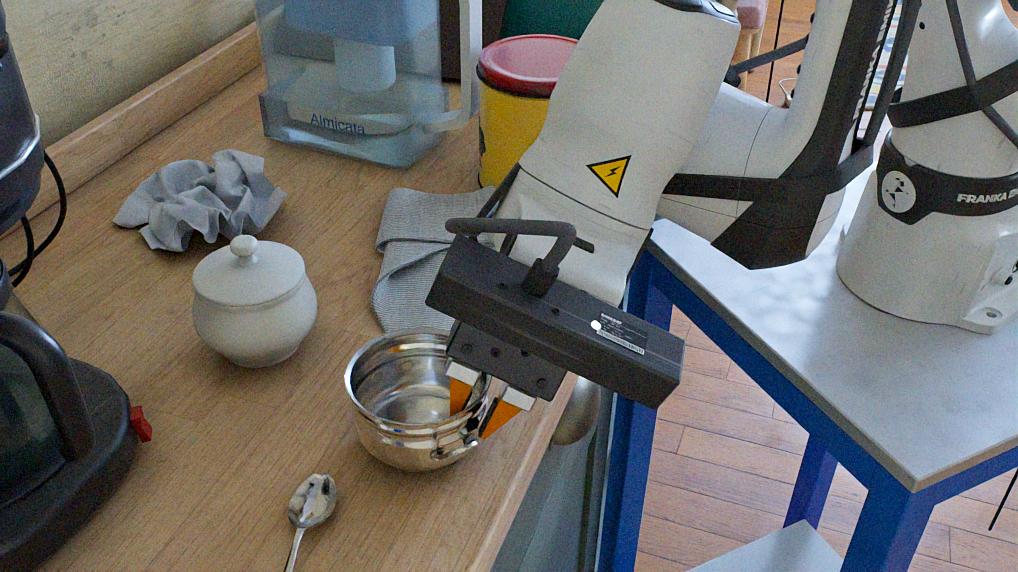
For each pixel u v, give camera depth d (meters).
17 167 0.465
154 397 0.662
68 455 0.521
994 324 0.829
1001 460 0.748
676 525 1.670
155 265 0.792
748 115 0.576
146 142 0.968
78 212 0.857
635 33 0.501
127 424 0.595
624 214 0.523
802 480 1.408
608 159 0.514
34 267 0.787
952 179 0.776
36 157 0.485
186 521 0.575
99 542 0.561
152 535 0.566
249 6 1.161
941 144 0.770
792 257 0.585
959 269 0.815
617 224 0.523
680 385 1.969
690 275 0.899
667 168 0.527
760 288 0.883
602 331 0.440
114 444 0.578
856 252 0.878
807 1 3.890
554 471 0.839
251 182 0.845
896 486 0.714
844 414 0.748
